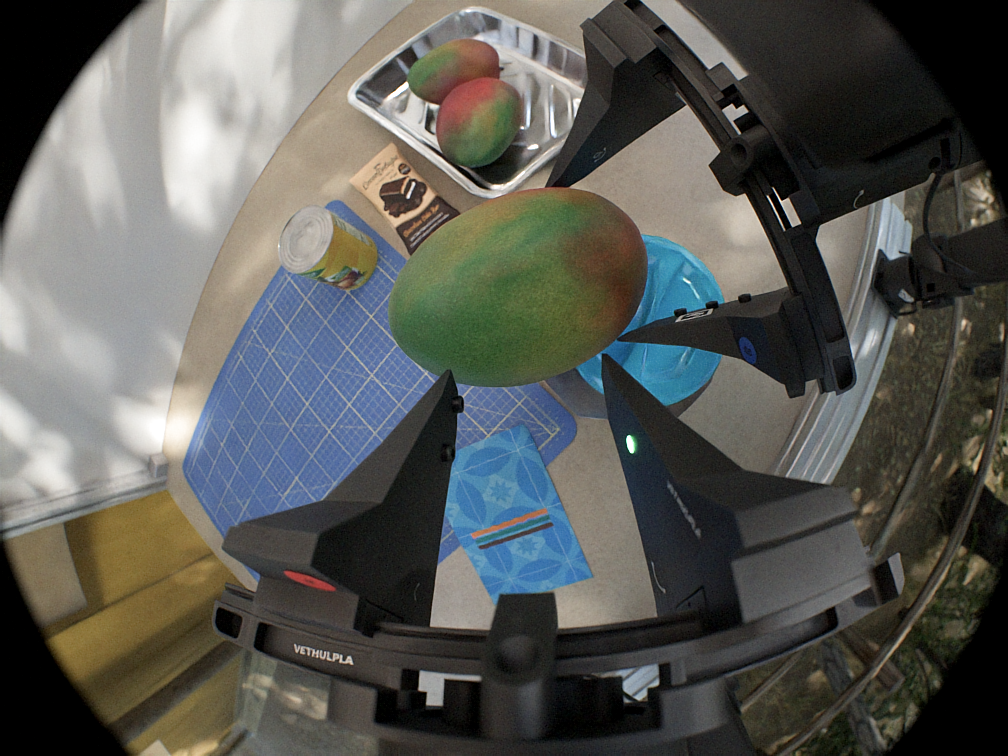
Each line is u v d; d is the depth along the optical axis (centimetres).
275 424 43.9
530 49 34.5
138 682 54.1
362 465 8.3
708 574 5.2
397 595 7.5
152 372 42.1
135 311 33.9
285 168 42.8
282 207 42.9
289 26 26.4
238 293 44.7
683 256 20.5
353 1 30.4
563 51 31.7
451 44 29.4
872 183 5.2
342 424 42.2
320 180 41.8
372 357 41.1
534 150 37.4
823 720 45.3
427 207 37.1
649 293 22.0
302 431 43.2
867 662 49.1
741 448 35.7
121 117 15.0
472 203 38.9
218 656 99.4
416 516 8.8
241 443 45.3
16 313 11.5
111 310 29.1
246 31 21.7
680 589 6.5
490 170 38.3
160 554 71.1
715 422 36.1
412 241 37.8
